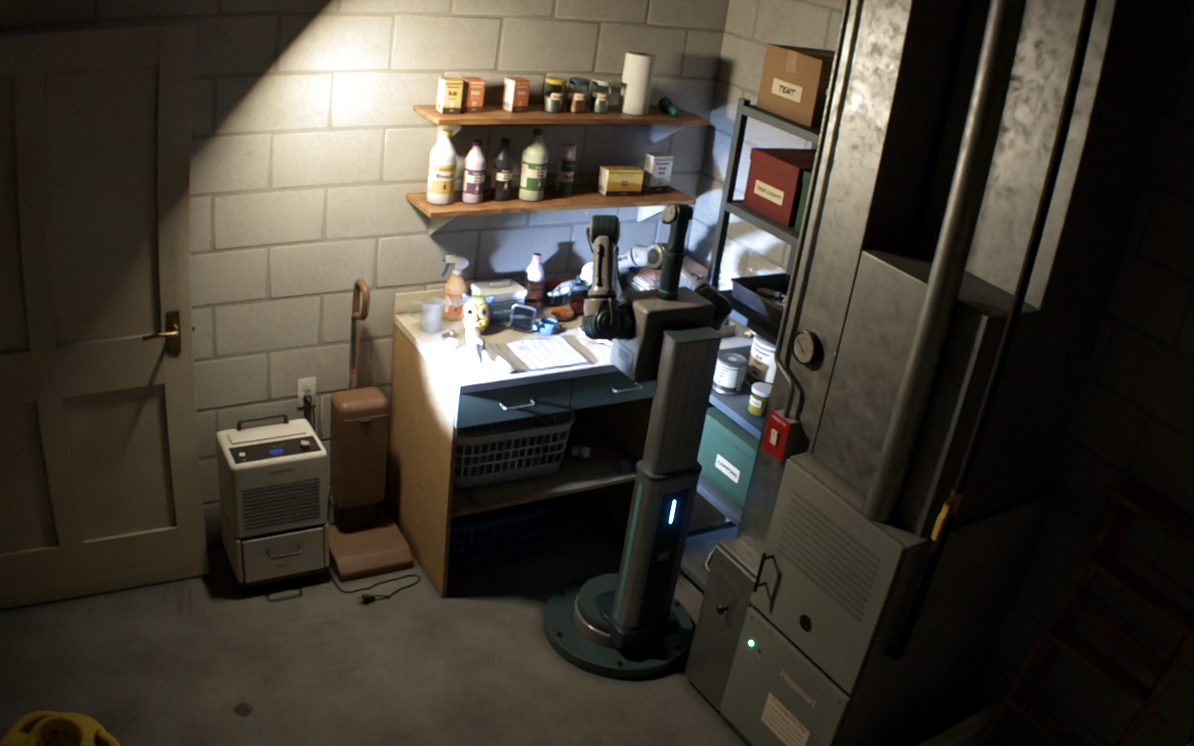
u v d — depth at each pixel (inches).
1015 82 92.61
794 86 123.70
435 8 129.10
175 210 116.09
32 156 103.17
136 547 132.80
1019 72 91.96
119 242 114.33
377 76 129.37
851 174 103.52
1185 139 93.17
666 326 121.58
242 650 128.71
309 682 125.78
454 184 136.32
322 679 126.73
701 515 167.73
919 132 101.03
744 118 130.69
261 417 137.49
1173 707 101.06
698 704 132.91
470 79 131.19
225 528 139.42
